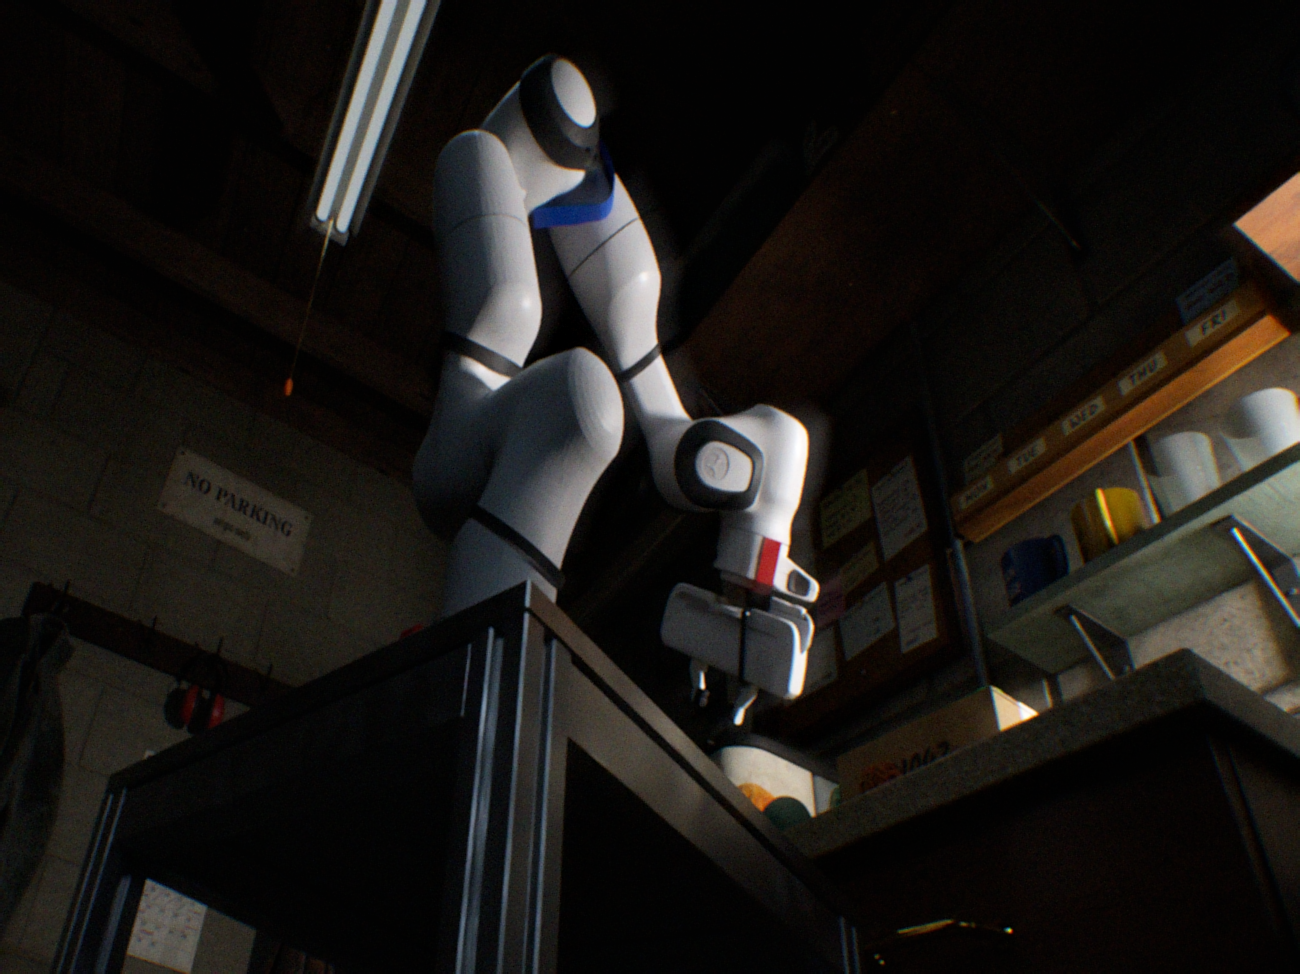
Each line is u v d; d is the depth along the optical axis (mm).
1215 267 1224
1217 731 591
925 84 1431
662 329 2738
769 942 593
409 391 2969
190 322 3053
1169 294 1276
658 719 494
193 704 2420
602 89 2251
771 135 2230
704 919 700
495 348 889
